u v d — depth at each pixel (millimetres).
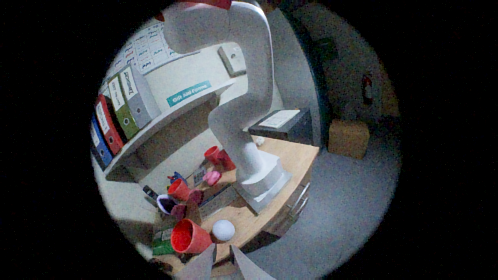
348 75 827
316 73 656
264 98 198
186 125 552
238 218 239
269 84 175
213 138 677
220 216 263
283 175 295
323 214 515
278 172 277
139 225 168
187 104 366
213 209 296
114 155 168
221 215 265
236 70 606
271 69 150
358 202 375
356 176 557
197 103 491
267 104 209
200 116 597
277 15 365
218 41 92
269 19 437
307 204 674
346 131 712
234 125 193
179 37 53
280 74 848
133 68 152
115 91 117
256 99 200
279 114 760
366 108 826
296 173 298
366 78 534
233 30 79
